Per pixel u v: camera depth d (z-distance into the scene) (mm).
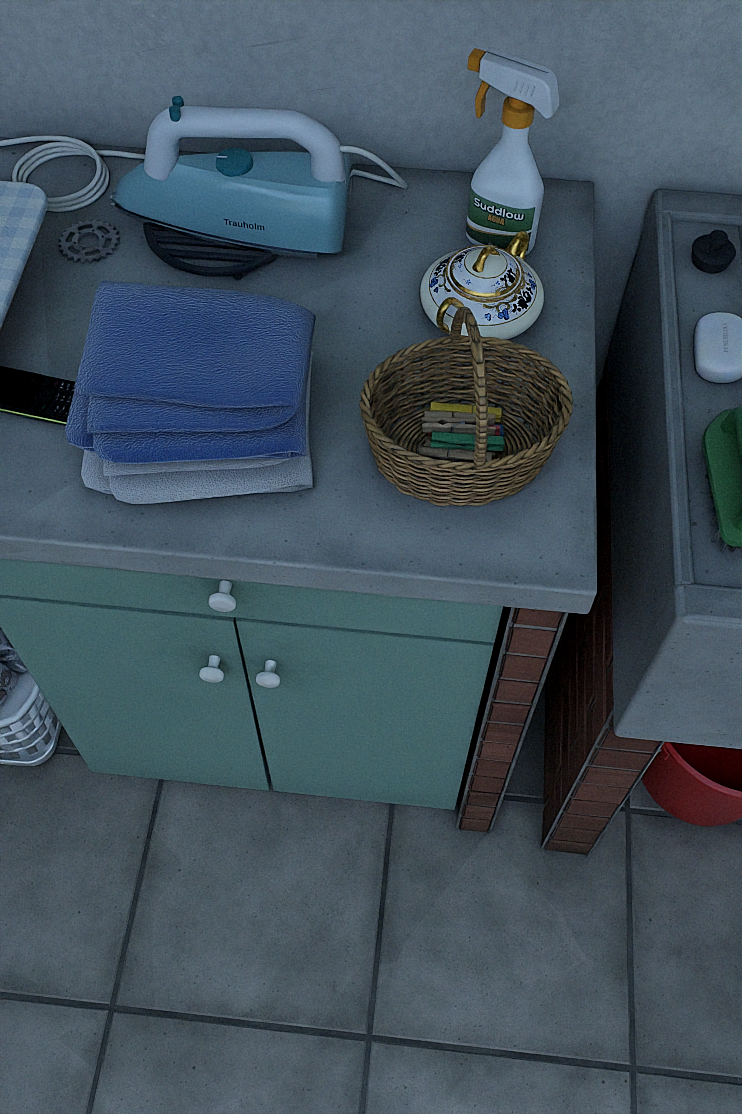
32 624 1275
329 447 1070
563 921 1680
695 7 1102
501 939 1666
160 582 1149
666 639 1010
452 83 1206
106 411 977
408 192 1272
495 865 1726
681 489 1046
